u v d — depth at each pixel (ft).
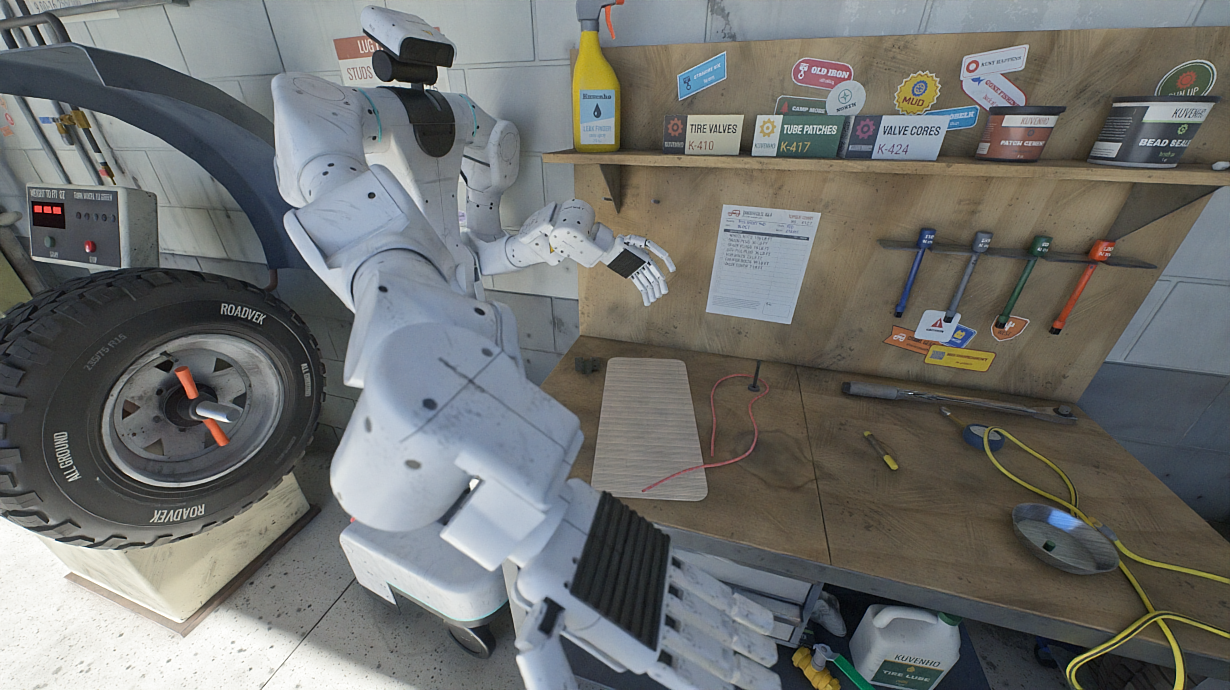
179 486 3.532
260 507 5.097
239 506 3.996
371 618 4.613
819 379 3.469
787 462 2.634
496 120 3.105
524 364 4.752
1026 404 3.154
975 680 3.573
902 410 3.097
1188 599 1.852
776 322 3.547
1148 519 2.233
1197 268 2.674
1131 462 2.610
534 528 0.728
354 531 4.168
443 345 0.720
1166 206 2.283
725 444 2.782
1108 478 2.495
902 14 2.538
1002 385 3.251
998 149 2.325
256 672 4.146
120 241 3.761
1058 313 2.918
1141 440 3.264
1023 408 2.997
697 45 2.810
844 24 2.638
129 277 3.143
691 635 0.803
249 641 4.397
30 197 4.061
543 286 4.201
